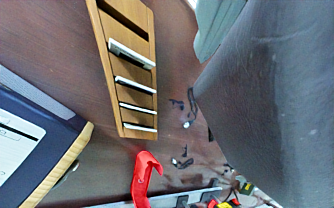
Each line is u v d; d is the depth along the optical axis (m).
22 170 0.125
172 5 0.195
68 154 0.133
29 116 0.111
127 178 0.285
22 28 0.152
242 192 0.631
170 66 0.223
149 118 0.221
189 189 0.431
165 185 0.360
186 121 0.290
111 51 0.167
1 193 0.128
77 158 0.221
